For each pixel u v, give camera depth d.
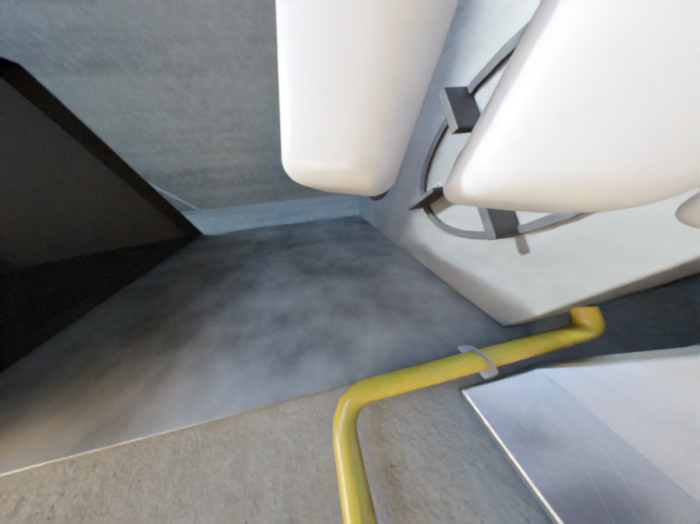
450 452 0.136
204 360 0.202
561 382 0.150
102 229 0.453
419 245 0.334
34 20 0.571
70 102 0.720
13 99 0.315
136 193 0.485
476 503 0.115
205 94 0.779
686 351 0.095
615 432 0.125
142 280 0.376
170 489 0.130
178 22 0.627
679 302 0.241
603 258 0.118
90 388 0.184
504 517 0.110
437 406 0.161
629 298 0.253
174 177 1.013
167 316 0.271
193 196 1.120
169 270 0.408
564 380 0.147
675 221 0.091
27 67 0.636
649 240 0.100
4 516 0.125
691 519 0.095
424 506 0.116
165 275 0.388
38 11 0.561
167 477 0.136
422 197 0.239
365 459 0.136
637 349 0.191
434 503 0.116
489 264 0.202
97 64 0.661
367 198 0.546
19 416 0.166
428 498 0.118
